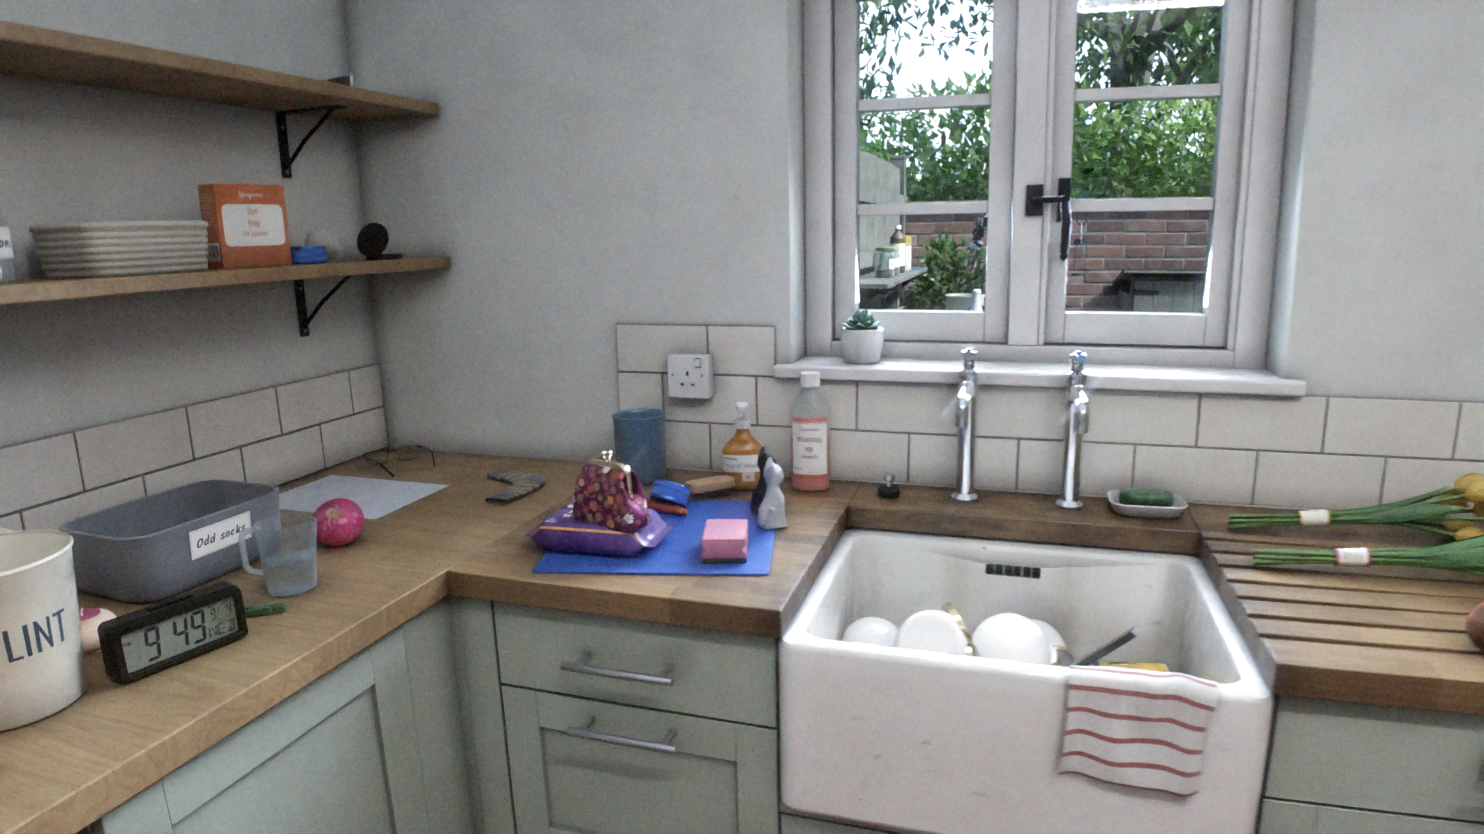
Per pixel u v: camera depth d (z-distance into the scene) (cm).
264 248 143.7
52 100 122.0
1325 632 98.2
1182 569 131.4
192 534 115.2
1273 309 146.0
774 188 157.9
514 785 130.4
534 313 178.2
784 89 153.7
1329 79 128.4
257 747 93.7
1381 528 131.5
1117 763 97.4
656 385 172.2
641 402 174.0
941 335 167.6
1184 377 141.5
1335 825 95.1
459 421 189.4
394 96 161.9
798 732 110.6
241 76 128.8
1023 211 156.2
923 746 105.7
